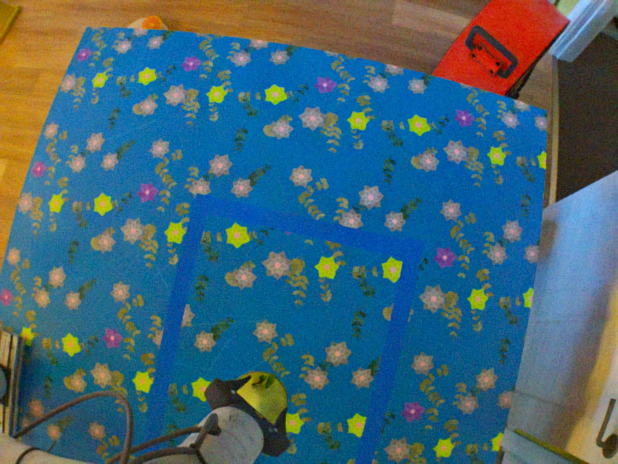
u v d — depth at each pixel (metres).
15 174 1.892
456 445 0.896
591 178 1.917
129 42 1.061
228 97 1.030
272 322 0.942
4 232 1.844
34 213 0.977
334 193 0.991
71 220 0.975
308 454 0.893
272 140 1.011
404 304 0.951
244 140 1.011
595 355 1.063
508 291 0.957
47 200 0.983
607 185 1.295
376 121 1.022
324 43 2.013
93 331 0.931
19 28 2.057
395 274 0.962
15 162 1.904
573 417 1.033
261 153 1.006
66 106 1.028
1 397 0.848
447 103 1.034
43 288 0.945
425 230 0.979
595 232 1.304
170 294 0.949
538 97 1.986
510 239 0.978
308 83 1.038
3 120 1.946
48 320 0.932
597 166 1.929
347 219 0.982
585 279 1.283
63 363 0.916
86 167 0.998
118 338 0.930
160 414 0.902
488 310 0.950
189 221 0.977
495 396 0.916
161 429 0.896
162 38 1.062
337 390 0.918
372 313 0.947
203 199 0.986
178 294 0.949
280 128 1.017
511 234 0.980
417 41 2.024
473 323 0.945
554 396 1.198
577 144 1.946
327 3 2.058
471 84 1.377
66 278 0.951
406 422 0.906
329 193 0.991
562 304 1.373
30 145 1.919
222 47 1.055
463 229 0.981
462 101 1.036
